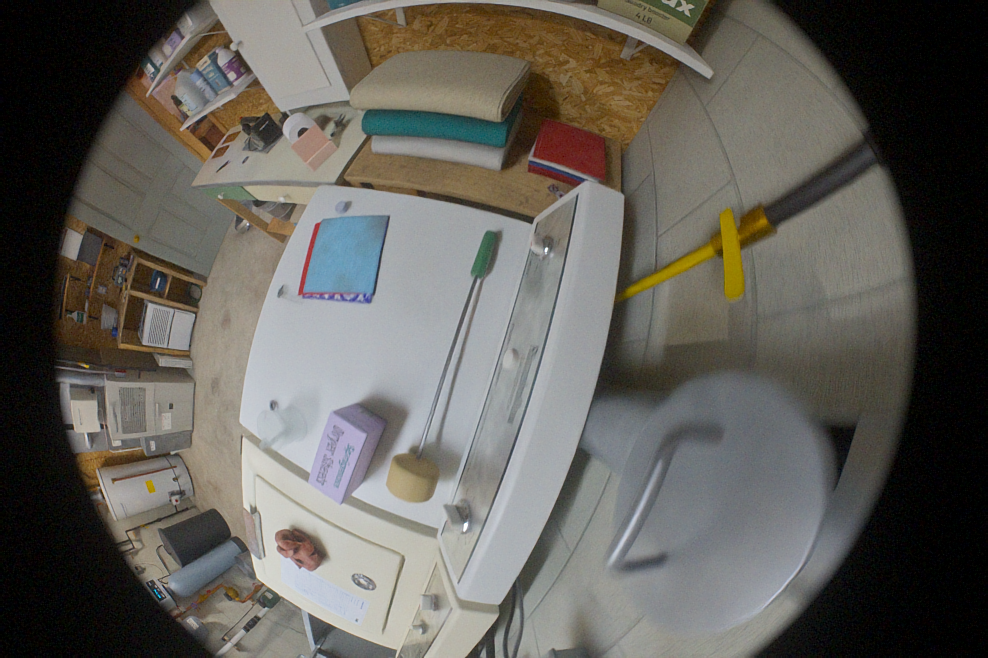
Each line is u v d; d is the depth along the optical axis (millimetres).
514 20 290
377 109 385
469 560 243
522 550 234
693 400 83
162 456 912
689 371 239
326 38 257
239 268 1425
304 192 615
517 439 274
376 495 398
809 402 72
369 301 456
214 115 485
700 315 242
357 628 297
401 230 486
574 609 191
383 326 454
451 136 429
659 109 375
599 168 466
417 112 393
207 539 671
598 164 468
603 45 293
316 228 484
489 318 459
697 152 257
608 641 99
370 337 450
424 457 405
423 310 460
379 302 461
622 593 149
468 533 276
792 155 80
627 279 477
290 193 631
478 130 403
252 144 572
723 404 66
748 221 131
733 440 54
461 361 446
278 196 663
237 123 612
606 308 286
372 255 470
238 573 693
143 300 826
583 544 281
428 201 499
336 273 462
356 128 564
